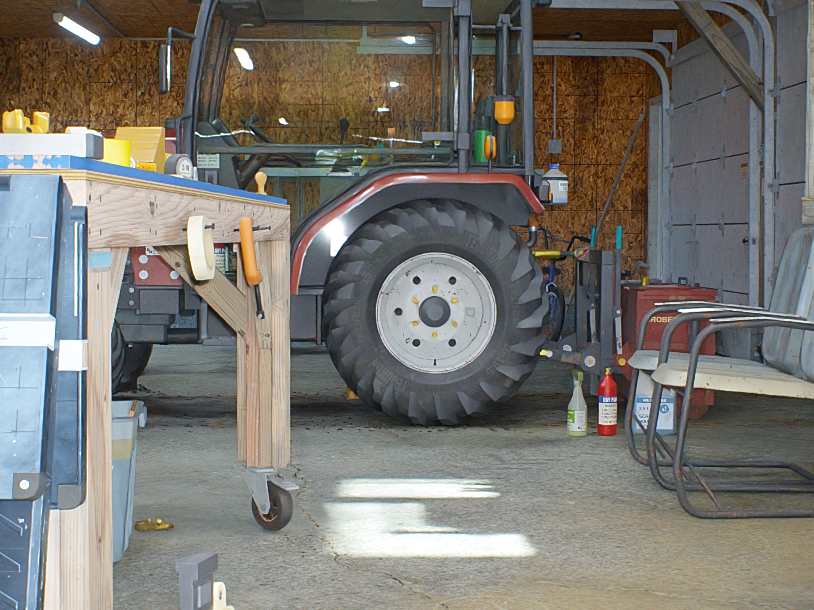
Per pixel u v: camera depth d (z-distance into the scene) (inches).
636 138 520.84
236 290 169.14
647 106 518.00
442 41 303.31
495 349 258.37
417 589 141.68
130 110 511.39
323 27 484.36
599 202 521.27
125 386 301.15
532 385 332.63
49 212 68.74
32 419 66.66
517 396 310.07
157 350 426.64
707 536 166.89
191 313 280.29
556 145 517.79
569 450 233.05
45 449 67.11
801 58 341.01
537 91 518.26
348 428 258.32
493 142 255.81
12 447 66.40
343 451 231.11
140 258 264.01
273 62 513.07
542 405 293.99
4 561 66.80
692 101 440.74
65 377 74.60
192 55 257.93
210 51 511.81
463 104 260.27
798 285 202.57
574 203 520.84
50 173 74.87
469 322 263.18
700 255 435.20
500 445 238.31
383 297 260.14
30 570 66.83
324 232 270.34
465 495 192.71
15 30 492.14
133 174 88.27
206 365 379.28
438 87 516.44
